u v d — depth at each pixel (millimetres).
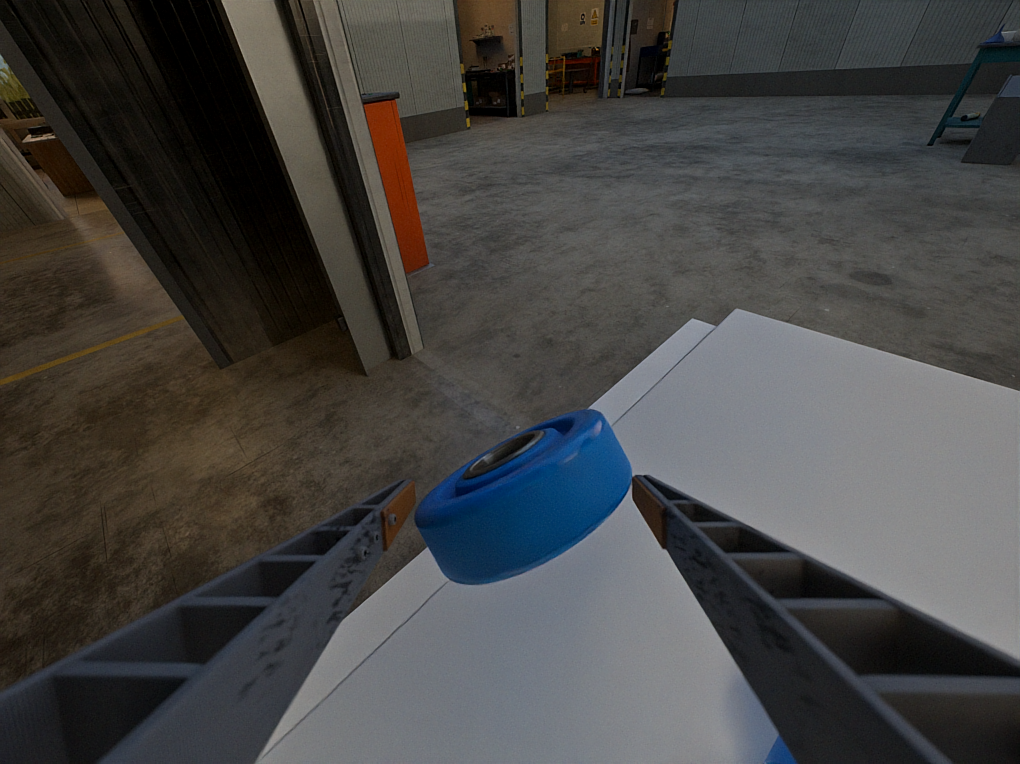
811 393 359
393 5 6518
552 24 14280
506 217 3640
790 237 2774
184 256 1776
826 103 7125
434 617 240
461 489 108
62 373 2186
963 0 6229
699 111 7653
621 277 2517
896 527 259
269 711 52
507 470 100
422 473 1444
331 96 1315
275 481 1473
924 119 5396
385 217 1624
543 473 87
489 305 2378
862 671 50
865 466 296
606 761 186
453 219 3726
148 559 1269
